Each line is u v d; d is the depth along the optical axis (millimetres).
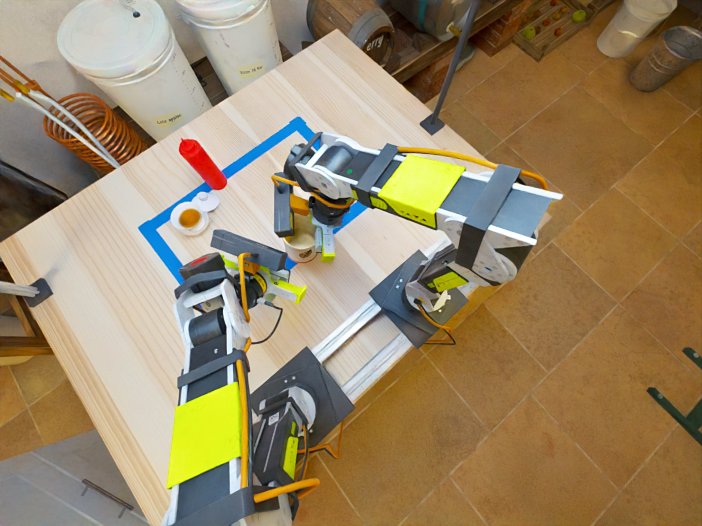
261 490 249
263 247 437
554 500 1316
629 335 1510
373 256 783
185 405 295
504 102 1912
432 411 1416
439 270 405
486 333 1515
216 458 254
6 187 940
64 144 955
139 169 858
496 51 1997
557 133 1846
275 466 326
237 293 445
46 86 1061
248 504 222
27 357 1464
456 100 1922
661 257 1623
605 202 1715
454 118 1880
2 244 796
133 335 730
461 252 316
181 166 860
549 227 1674
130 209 823
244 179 848
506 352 1489
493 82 1957
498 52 2027
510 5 1679
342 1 1203
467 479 1339
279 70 957
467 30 614
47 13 930
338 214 507
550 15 2098
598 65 1995
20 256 787
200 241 797
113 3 844
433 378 1456
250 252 426
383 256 783
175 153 872
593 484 1333
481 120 1875
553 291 1573
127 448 662
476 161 292
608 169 1774
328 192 409
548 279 1591
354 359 712
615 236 1658
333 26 1239
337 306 747
